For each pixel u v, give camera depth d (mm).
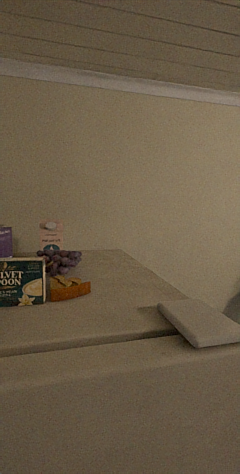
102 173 965
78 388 262
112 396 274
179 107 1007
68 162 928
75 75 879
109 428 278
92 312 403
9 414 247
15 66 828
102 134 946
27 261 418
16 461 256
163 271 1088
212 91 999
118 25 647
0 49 758
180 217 1074
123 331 345
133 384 279
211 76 896
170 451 304
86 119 924
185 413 302
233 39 695
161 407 292
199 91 995
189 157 1047
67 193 943
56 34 685
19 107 864
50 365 275
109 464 285
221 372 308
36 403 253
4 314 391
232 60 796
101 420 274
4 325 356
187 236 1095
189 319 352
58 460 268
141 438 291
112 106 941
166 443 301
